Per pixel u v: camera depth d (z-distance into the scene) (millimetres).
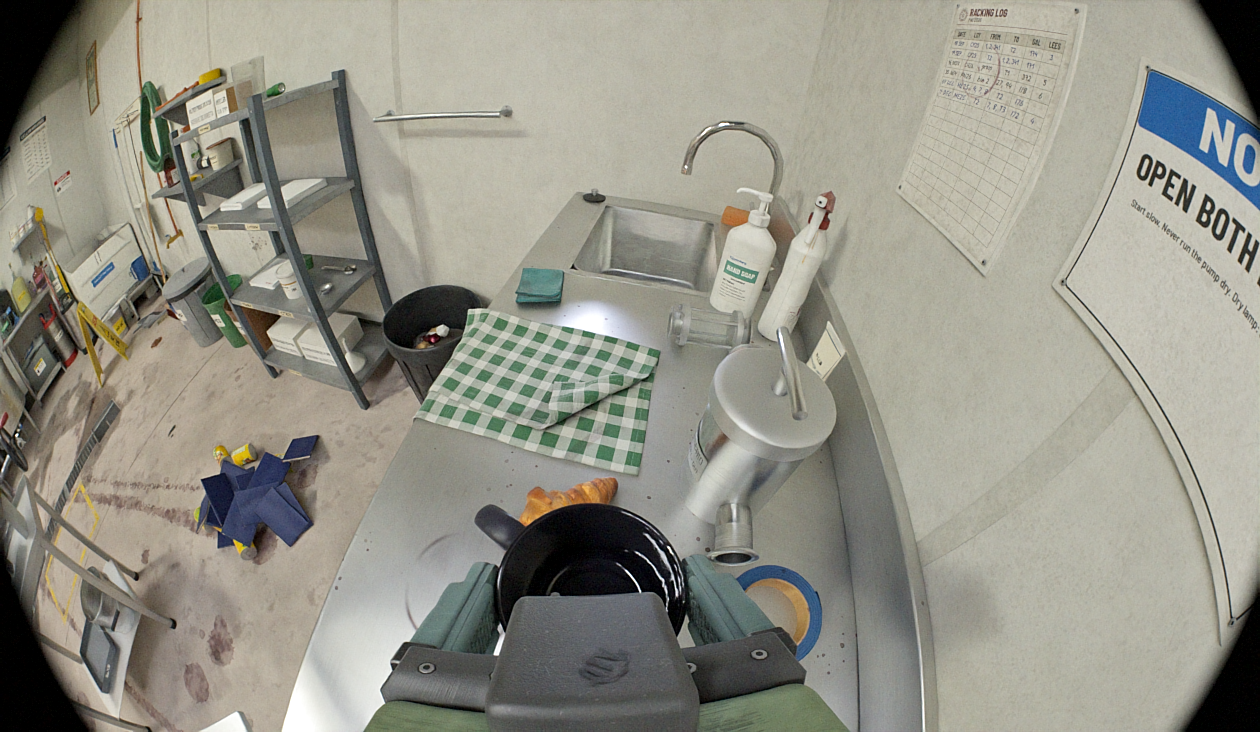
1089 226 144
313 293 1038
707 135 685
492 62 858
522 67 867
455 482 402
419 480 395
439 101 940
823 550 389
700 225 1009
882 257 468
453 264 1358
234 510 854
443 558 337
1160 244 80
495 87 910
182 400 1197
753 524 410
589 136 997
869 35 475
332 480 1184
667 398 536
